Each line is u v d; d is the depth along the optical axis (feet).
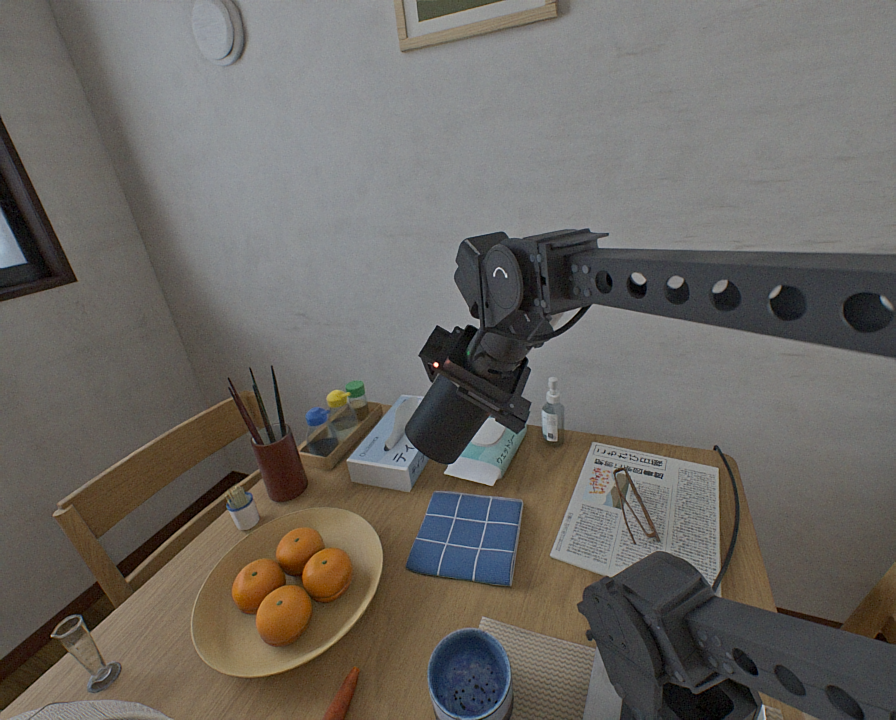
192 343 5.300
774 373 2.922
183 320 5.178
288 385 4.931
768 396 2.998
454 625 1.703
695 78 2.443
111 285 4.604
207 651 1.617
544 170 2.947
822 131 2.332
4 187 3.957
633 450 2.502
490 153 3.036
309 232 3.922
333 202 3.694
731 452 3.265
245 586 1.780
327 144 3.489
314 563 1.843
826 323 0.573
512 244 1.117
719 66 2.382
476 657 1.513
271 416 5.300
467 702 1.424
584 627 1.644
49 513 4.242
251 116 3.652
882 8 2.071
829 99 2.270
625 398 3.413
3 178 3.947
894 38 2.096
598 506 2.150
